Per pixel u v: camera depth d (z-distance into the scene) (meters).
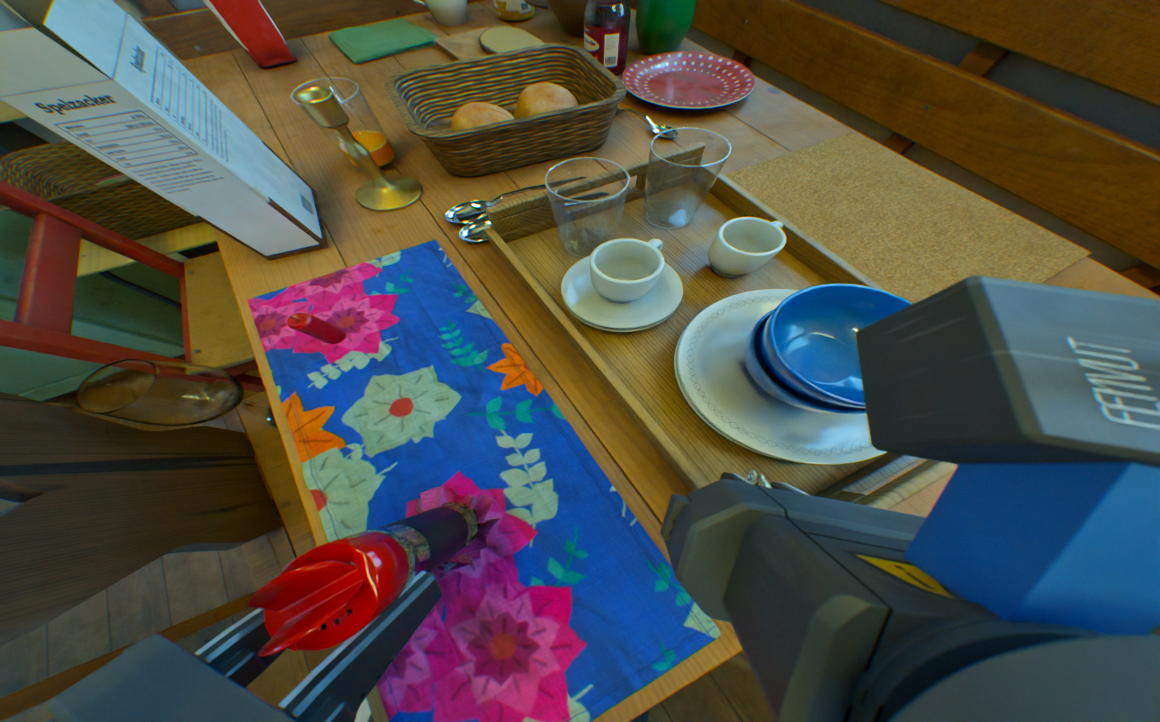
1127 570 0.056
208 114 0.280
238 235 0.326
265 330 0.325
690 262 0.348
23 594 0.274
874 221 0.371
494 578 0.234
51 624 0.815
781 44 0.721
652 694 0.207
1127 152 0.464
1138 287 0.337
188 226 0.793
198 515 0.422
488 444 0.274
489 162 0.402
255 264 0.363
